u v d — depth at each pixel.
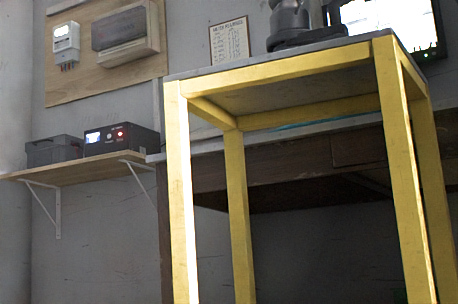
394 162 1.320
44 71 3.420
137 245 2.849
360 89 1.682
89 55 3.223
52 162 2.986
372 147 1.801
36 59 3.475
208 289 2.600
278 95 1.729
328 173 1.870
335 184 2.312
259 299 2.463
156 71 2.950
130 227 2.891
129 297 2.823
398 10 2.277
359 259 2.269
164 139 2.869
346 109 1.724
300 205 2.375
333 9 1.602
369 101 1.697
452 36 2.222
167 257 2.130
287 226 2.450
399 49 1.420
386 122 1.344
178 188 1.568
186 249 1.523
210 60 2.802
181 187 1.564
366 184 1.985
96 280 2.949
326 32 1.592
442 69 2.222
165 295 2.108
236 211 1.826
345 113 1.739
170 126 1.615
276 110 1.827
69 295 3.028
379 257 2.230
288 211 2.459
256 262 2.498
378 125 1.802
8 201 3.185
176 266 1.528
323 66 1.443
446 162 1.791
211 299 2.584
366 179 1.943
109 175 2.951
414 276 1.258
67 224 3.119
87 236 3.030
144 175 2.898
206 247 2.641
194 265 1.535
